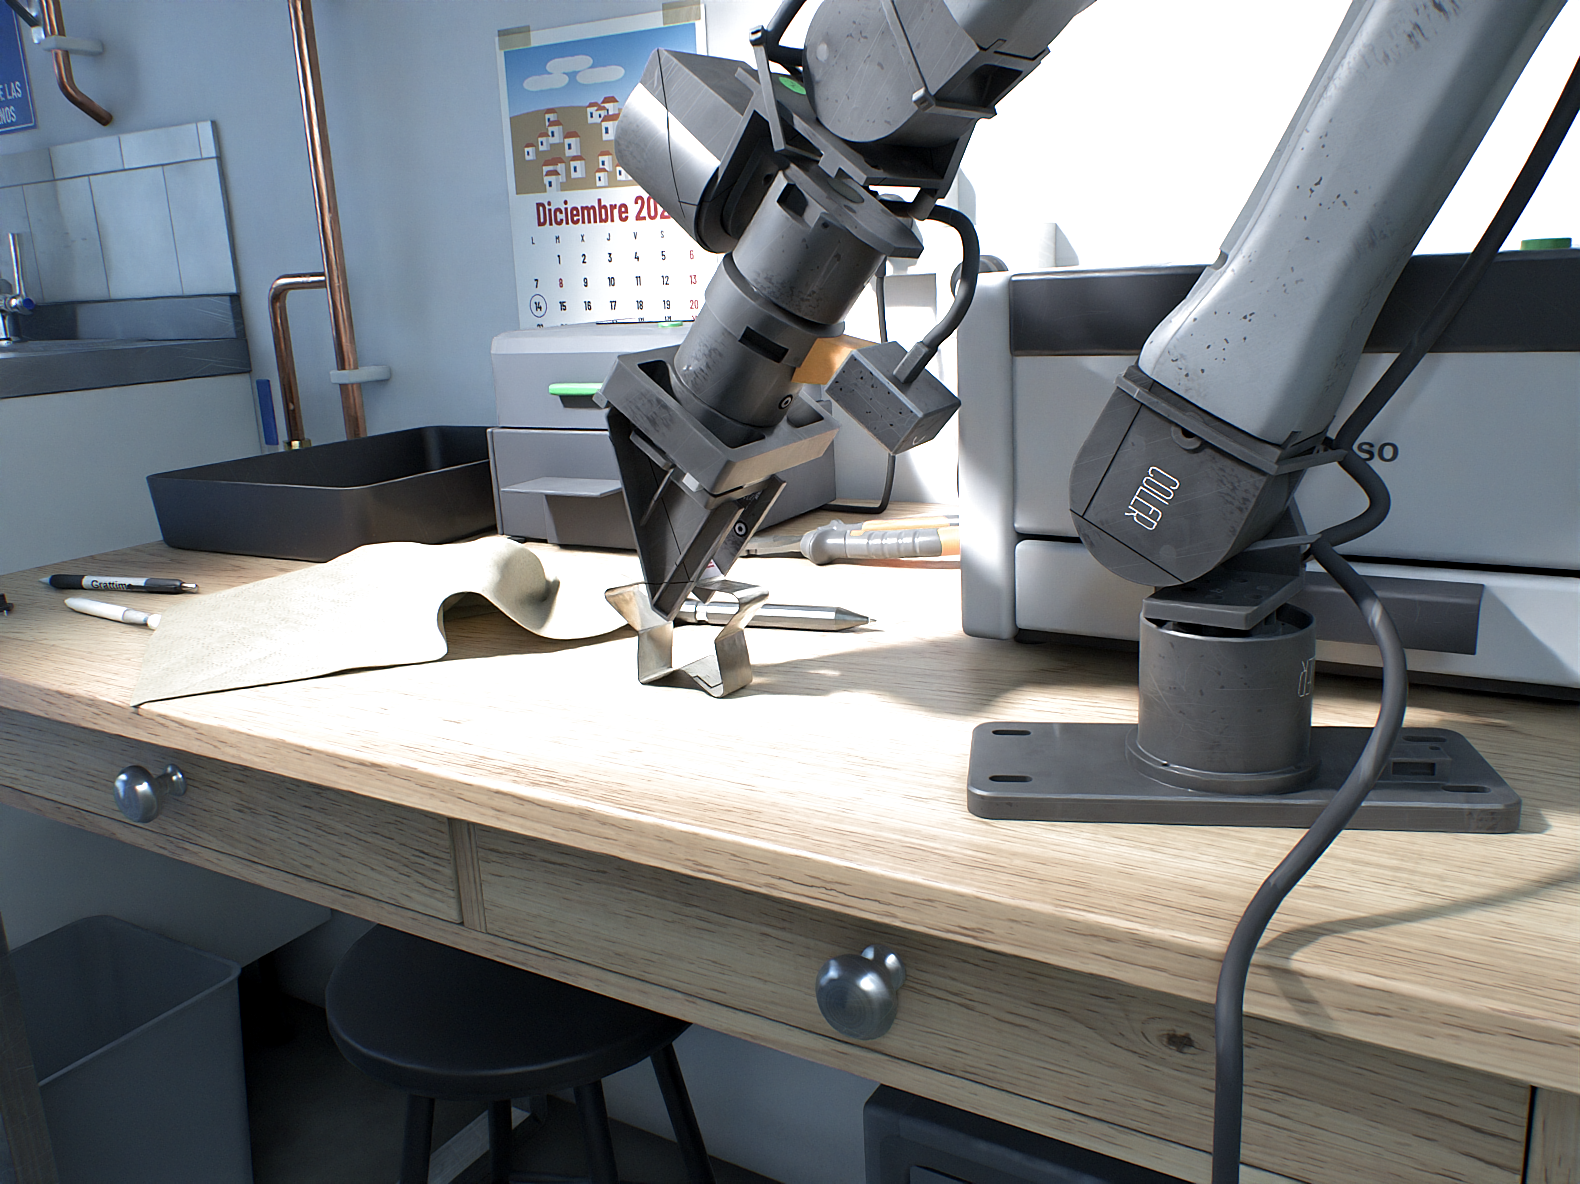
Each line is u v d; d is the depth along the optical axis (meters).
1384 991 0.349
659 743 0.553
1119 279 0.581
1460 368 0.521
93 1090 1.105
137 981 1.331
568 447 0.948
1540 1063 0.332
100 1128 1.115
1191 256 0.924
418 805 0.547
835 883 0.439
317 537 0.945
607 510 0.938
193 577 0.931
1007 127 0.971
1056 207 0.966
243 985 1.807
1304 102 0.396
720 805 0.486
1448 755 0.472
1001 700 0.586
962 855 0.435
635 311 1.189
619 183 1.165
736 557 0.619
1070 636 0.646
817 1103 1.308
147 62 1.467
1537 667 0.527
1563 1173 0.394
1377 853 0.421
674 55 0.529
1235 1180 0.346
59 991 1.321
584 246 1.202
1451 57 0.362
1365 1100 0.419
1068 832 0.448
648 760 0.535
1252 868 0.416
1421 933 0.372
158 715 0.636
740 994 0.554
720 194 0.531
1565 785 0.466
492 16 1.198
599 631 0.718
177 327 1.526
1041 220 0.974
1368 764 0.384
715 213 0.538
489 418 1.320
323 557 0.949
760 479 0.581
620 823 0.486
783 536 0.905
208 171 1.446
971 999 0.492
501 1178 1.149
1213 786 0.448
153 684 0.670
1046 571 0.629
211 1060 1.205
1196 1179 0.461
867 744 0.540
